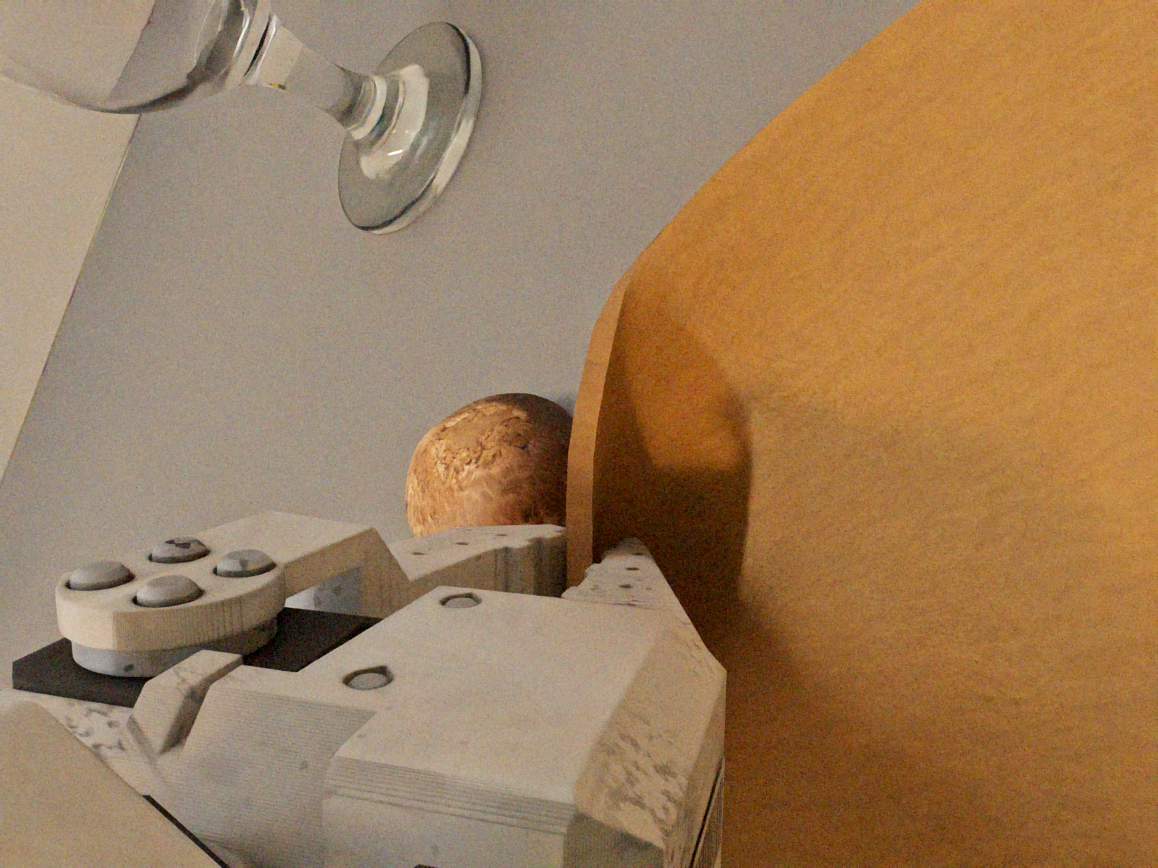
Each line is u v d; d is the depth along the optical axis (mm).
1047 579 114
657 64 255
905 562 131
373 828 70
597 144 265
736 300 146
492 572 151
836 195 136
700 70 243
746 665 149
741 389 153
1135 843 97
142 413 454
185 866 53
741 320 147
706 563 169
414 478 229
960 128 127
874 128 133
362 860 71
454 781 70
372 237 340
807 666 134
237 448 375
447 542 154
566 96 280
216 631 94
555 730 76
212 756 80
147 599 93
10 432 584
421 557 143
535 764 71
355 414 320
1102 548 110
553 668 88
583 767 71
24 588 513
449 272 301
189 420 414
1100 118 116
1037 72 121
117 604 93
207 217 455
